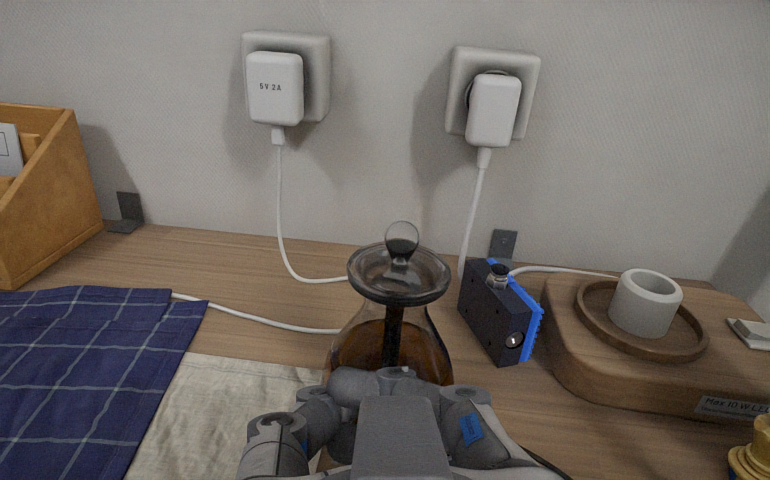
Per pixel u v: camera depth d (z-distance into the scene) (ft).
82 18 1.300
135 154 1.489
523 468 0.301
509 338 1.048
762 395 0.928
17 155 1.269
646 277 1.112
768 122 1.270
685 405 0.965
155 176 1.521
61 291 1.194
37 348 1.018
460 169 1.414
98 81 1.384
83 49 1.342
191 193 1.539
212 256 1.436
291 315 1.207
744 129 1.284
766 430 0.655
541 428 0.941
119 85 1.384
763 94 1.237
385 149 1.405
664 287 1.089
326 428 0.552
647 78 1.243
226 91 1.363
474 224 1.500
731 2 1.143
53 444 0.814
